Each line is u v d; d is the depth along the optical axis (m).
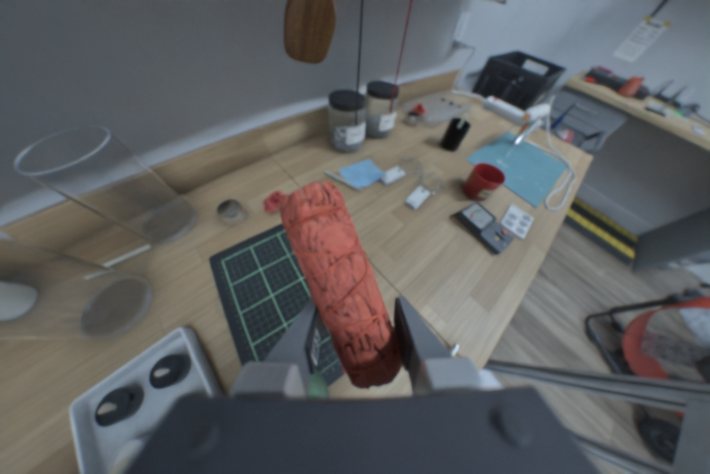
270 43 0.303
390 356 0.088
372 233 0.347
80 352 0.214
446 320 0.276
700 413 0.254
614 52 1.188
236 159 0.392
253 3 0.255
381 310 0.092
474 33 0.630
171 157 0.320
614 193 1.584
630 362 0.915
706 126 0.953
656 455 0.790
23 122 0.190
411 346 0.078
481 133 0.580
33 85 0.180
